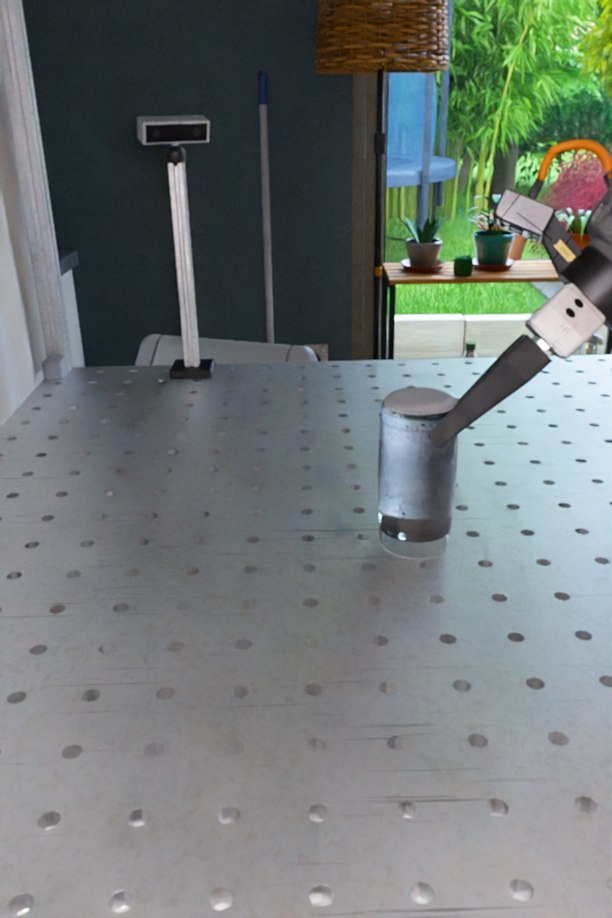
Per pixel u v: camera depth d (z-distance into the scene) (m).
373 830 0.437
